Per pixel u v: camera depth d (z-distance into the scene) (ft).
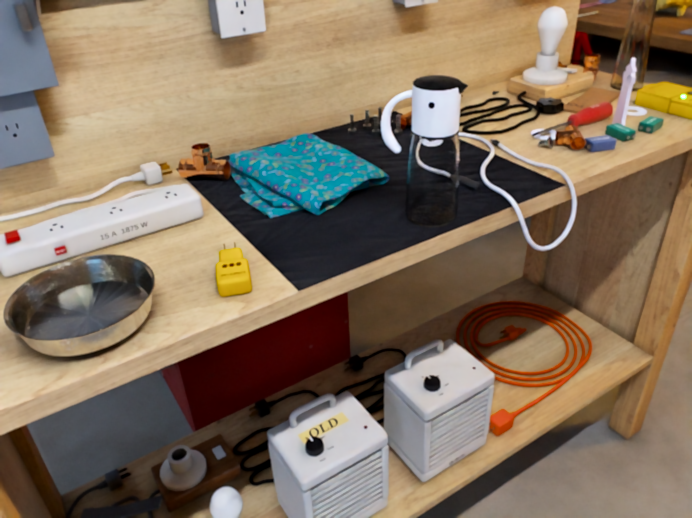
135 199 2.658
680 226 4.109
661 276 4.364
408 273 7.478
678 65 14.725
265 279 2.293
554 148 3.263
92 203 2.903
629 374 4.525
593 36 16.980
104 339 1.901
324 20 3.340
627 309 4.811
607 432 5.262
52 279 2.170
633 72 3.254
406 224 2.608
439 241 2.541
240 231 2.610
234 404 4.878
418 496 3.683
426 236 2.515
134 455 5.242
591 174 2.972
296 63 3.362
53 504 3.546
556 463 5.008
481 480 4.895
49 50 2.663
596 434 5.248
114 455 5.250
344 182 2.816
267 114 3.403
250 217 2.716
